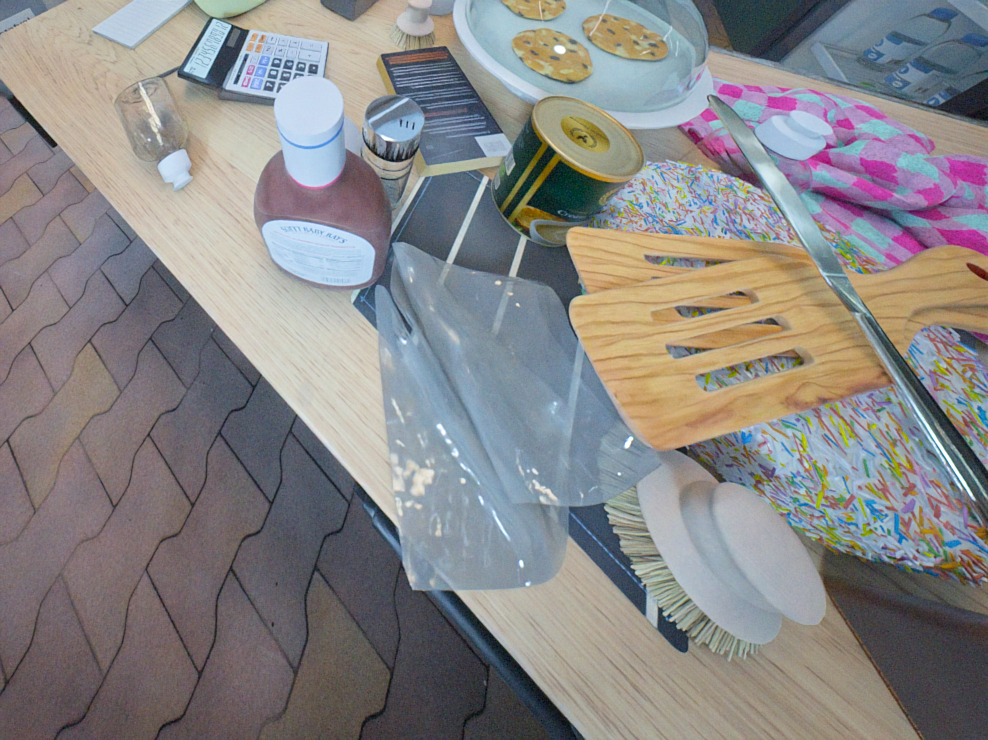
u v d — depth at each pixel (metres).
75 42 0.591
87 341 0.936
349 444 0.241
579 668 0.180
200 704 0.575
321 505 0.721
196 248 0.339
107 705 0.577
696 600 0.177
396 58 0.505
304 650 0.606
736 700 0.173
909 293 0.226
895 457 0.185
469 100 0.440
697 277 0.233
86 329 0.956
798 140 0.288
